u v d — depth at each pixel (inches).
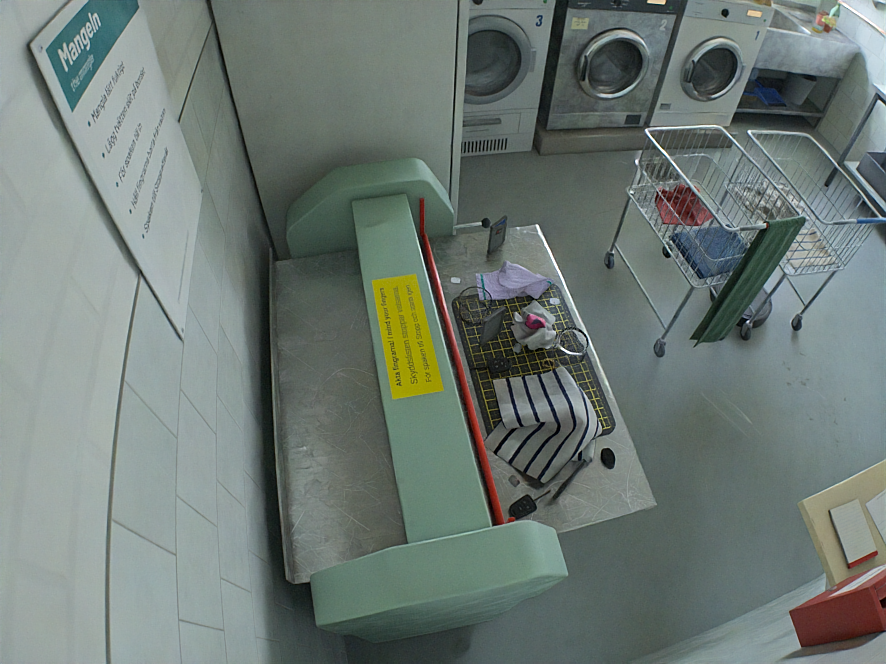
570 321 51.82
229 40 42.82
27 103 13.65
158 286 24.48
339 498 41.18
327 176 52.68
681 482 77.61
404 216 50.48
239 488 33.67
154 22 26.44
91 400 16.84
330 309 52.49
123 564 16.13
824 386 87.89
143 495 19.25
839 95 133.44
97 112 18.42
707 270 77.04
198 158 34.93
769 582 66.90
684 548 71.19
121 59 20.84
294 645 37.72
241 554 30.68
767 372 89.90
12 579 10.15
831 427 82.54
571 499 41.25
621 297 99.98
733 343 93.83
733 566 68.96
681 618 64.88
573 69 110.10
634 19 101.07
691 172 125.81
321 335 50.61
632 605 66.52
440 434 37.25
